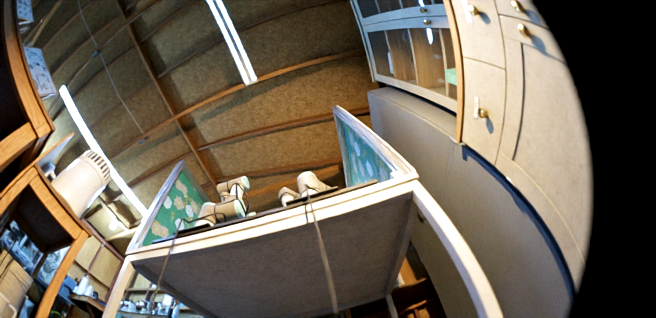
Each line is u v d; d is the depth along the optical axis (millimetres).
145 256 728
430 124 676
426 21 449
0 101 268
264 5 1439
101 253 3029
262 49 1792
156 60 2072
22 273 427
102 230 3146
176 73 2172
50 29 1066
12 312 276
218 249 658
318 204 603
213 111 2461
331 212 572
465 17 191
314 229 652
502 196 330
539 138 124
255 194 2434
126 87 2165
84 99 1992
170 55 2003
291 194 1012
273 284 889
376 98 1134
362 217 622
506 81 179
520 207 245
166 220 1157
